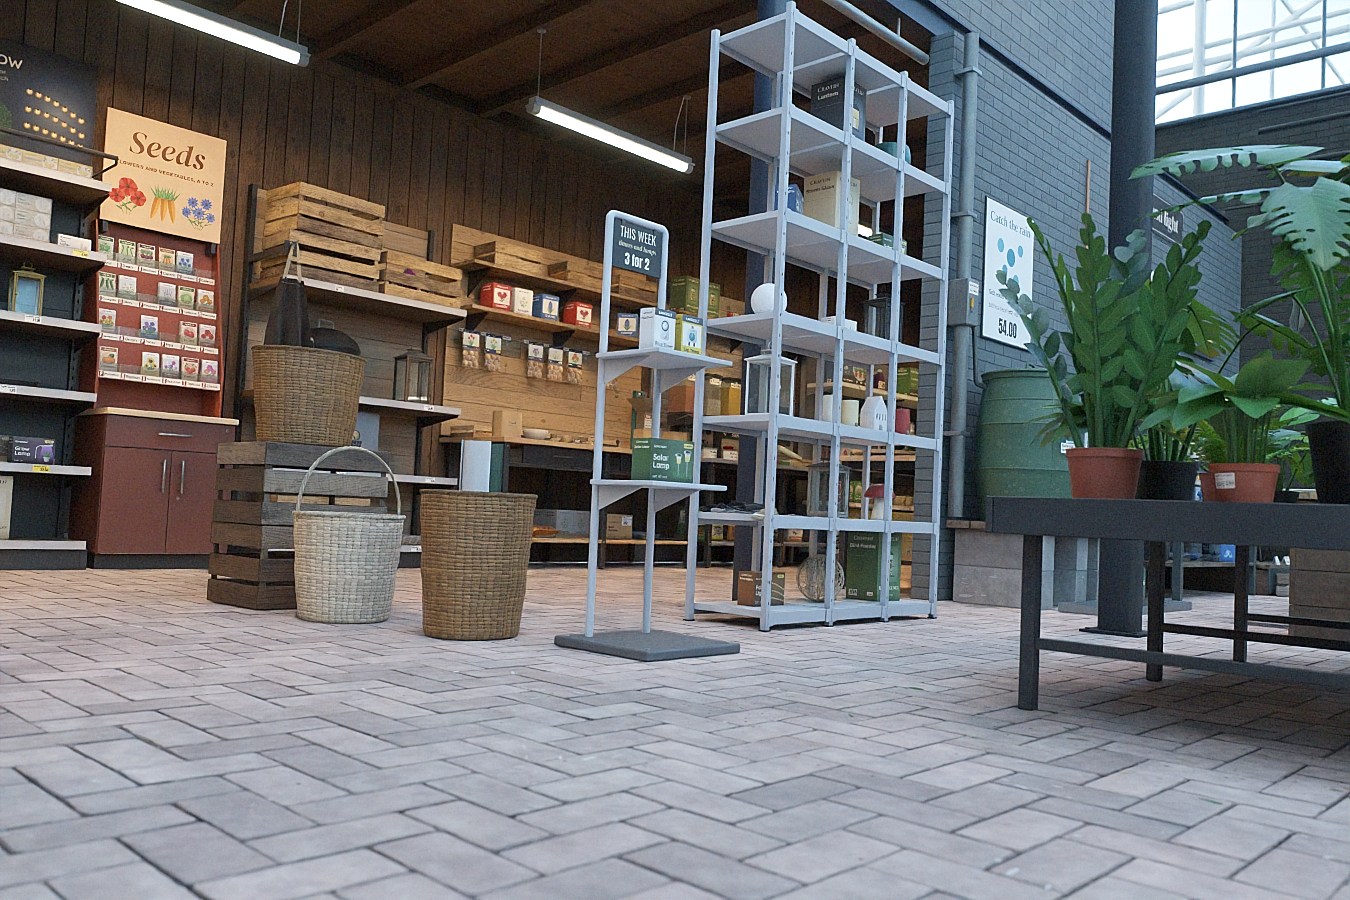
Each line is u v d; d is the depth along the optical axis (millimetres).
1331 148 9284
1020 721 2286
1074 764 1886
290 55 5359
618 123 7677
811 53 4258
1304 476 3396
